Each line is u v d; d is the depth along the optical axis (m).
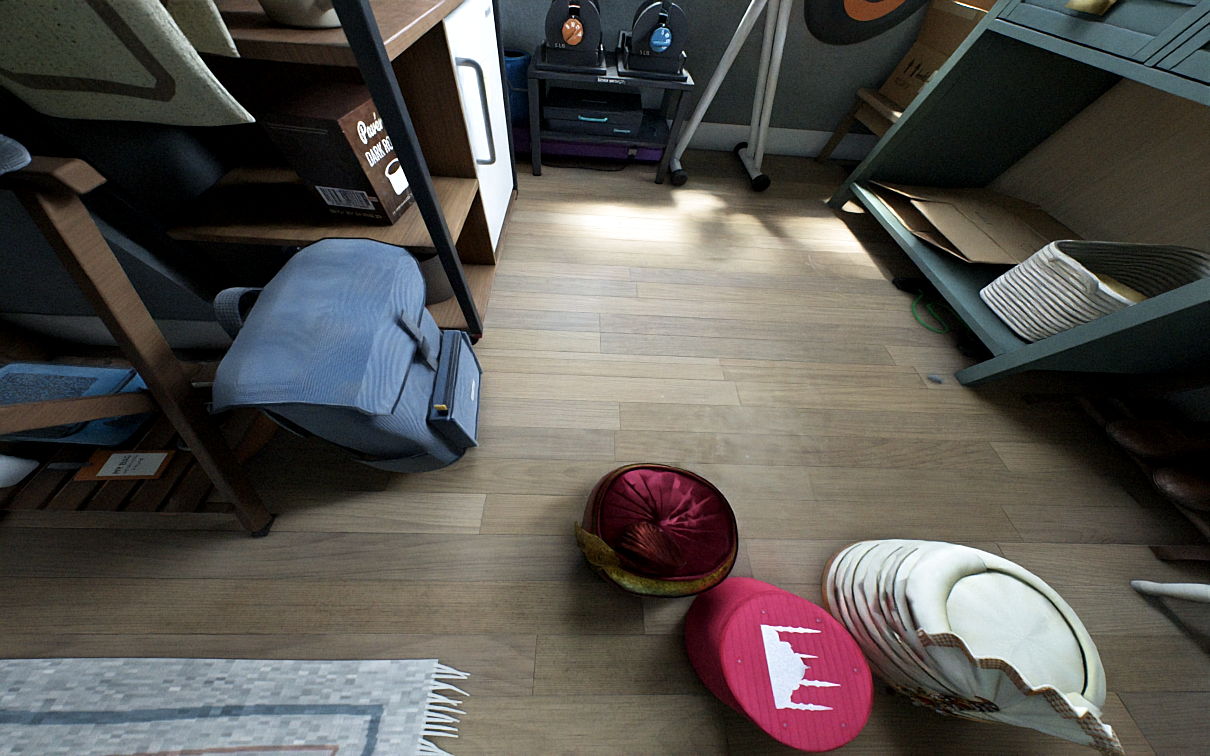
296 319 0.350
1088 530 0.674
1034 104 1.016
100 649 0.487
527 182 1.325
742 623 0.468
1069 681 0.409
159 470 0.531
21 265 0.557
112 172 0.501
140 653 0.487
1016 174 1.172
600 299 0.970
